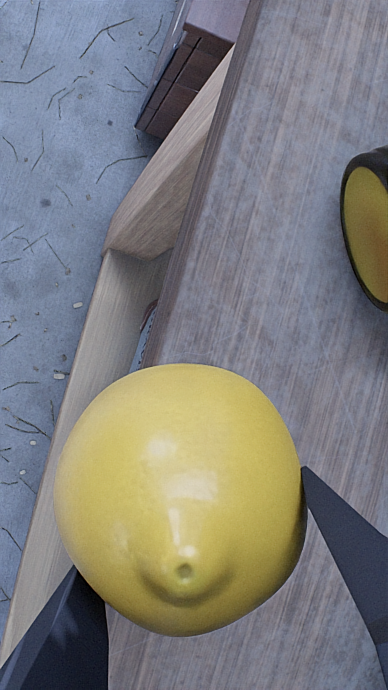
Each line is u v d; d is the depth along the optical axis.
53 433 0.978
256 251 0.262
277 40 0.266
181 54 0.723
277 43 0.266
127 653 0.246
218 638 0.257
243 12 0.654
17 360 0.998
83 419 0.145
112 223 0.977
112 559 0.121
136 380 0.146
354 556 0.108
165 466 0.122
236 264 0.260
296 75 0.268
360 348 0.276
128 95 1.050
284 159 0.266
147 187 0.655
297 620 0.267
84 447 0.134
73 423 0.920
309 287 0.269
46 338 1.011
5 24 0.988
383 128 0.281
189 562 0.112
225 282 0.258
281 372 0.265
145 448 0.125
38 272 1.008
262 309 0.263
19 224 0.999
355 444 0.275
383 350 0.279
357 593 0.099
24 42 0.998
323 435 0.271
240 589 0.124
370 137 0.279
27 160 1.002
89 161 1.031
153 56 1.062
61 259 1.018
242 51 0.273
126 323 0.944
